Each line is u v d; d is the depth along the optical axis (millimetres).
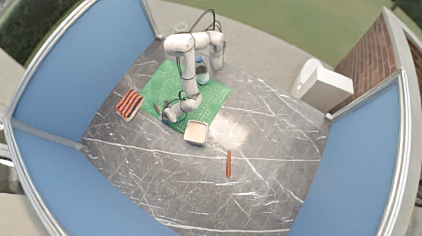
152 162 1012
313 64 1663
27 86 501
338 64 2047
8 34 1563
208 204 928
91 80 957
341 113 935
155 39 1362
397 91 480
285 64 2188
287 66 2177
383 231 256
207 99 1152
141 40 1224
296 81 1728
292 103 1142
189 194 948
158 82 1203
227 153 1032
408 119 364
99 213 565
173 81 1204
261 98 1155
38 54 487
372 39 1194
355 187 544
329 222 574
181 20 2512
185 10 2609
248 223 884
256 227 874
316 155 1014
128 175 980
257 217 895
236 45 2298
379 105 600
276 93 1168
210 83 1194
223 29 2415
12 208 242
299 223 803
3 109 625
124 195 926
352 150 701
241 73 1224
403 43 771
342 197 594
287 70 2154
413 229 1159
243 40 2333
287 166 997
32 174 383
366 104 725
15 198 296
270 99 1152
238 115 1115
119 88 1199
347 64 1721
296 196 930
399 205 267
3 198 222
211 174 990
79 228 383
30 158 440
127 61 1206
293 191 942
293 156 1018
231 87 1185
